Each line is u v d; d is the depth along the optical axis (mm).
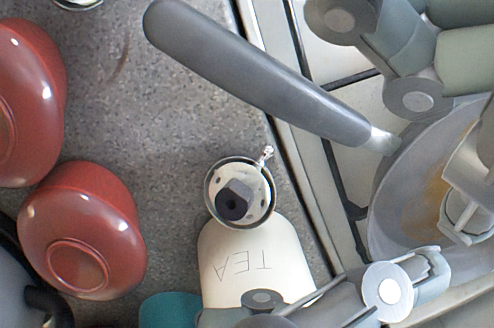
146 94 281
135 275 245
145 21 194
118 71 263
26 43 167
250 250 310
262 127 336
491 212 98
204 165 326
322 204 438
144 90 279
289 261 320
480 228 114
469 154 95
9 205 246
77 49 242
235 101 317
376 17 92
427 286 134
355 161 433
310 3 90
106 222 222
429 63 105
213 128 317
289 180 377
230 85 232
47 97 179
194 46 211
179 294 360
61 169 232
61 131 194
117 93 270
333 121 280
